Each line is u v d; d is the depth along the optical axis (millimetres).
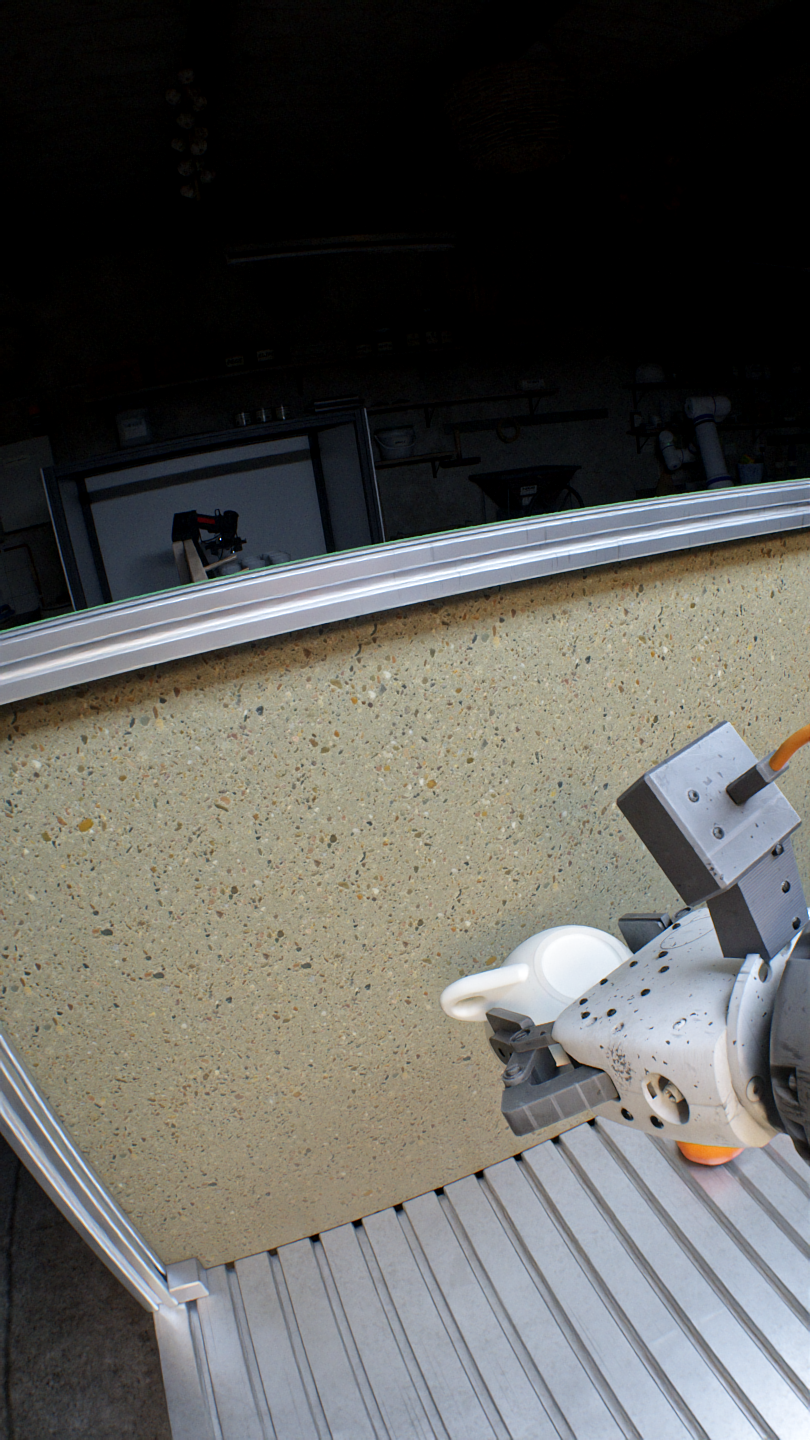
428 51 1816
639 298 4384
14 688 313
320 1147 518
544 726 468
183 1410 398
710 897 199
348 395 3895
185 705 377
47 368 3376
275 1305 489
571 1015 268
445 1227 550
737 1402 370
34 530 3625
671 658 491
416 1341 452
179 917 413
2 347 3247
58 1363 954
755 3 1482
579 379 4496
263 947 441
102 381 3319
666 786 203
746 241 4587
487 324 4165
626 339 4518
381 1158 548
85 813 373
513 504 4238
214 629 342
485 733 453
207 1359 441
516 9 1454
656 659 487
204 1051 450
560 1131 627
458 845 472
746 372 4836
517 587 429
